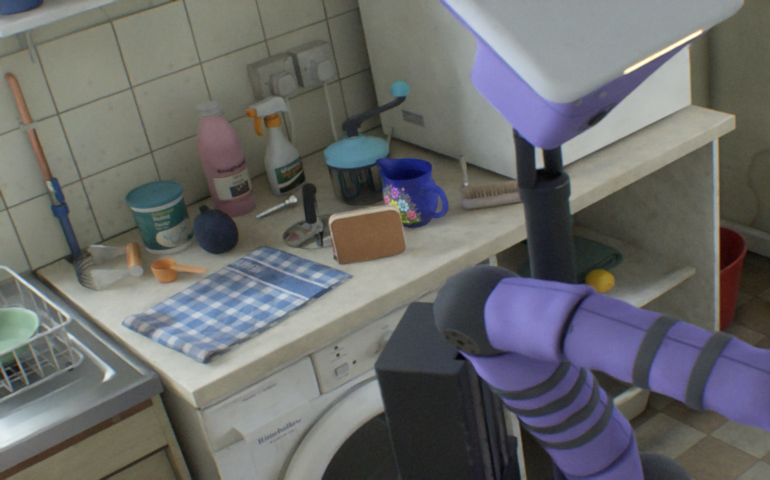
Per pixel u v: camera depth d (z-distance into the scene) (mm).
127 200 2070
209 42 2190
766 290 3230
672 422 2759
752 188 3337
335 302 1862
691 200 2500
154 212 2054
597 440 1161
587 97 1016
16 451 1627
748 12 3039
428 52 2174
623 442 1186
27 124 1985
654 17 1040
